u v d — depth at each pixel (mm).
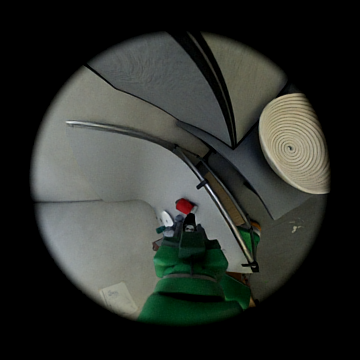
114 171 368
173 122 389
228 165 744
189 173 403
